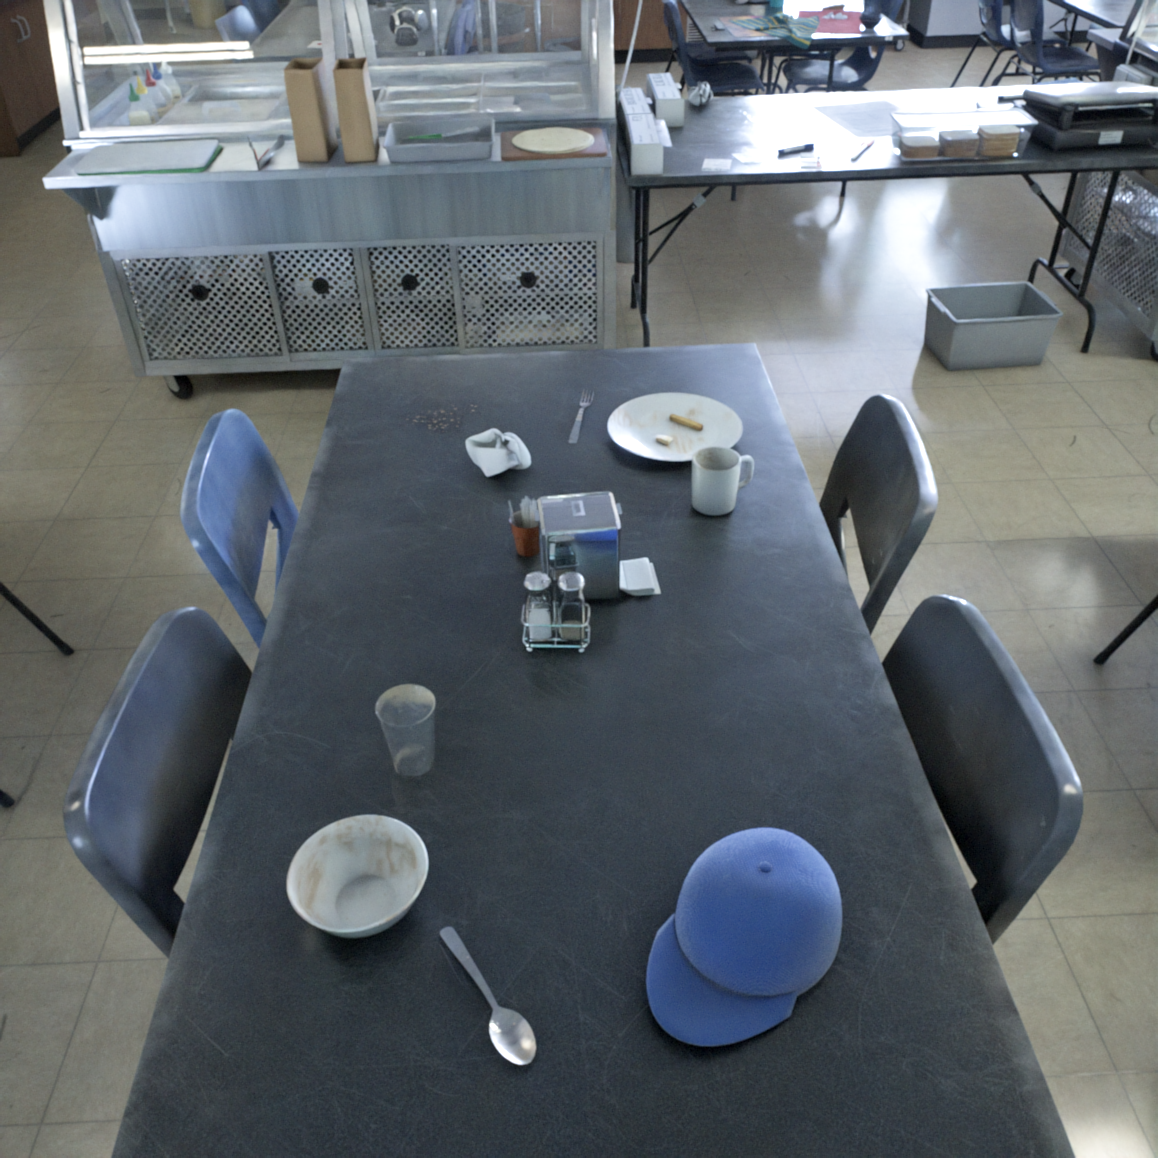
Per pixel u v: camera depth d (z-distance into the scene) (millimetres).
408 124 3109
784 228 4919
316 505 1860
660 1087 1035
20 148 6272
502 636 1570
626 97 3624
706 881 1122
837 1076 1039
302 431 3549
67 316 4346
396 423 2081
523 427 2055
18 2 6127
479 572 1695
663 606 1615
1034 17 5227
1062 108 3279
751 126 3640
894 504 1818
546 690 1477
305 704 1468
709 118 3732
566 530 1537
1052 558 2891
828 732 1400
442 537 1773
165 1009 1114
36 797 2315
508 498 1861
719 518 1795
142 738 1390
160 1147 1002
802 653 1523
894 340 3969
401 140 3056
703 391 2151
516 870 1240
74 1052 1853
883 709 1431
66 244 5005
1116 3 5132
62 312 4379
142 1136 1011
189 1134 1011
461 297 3518
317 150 2969
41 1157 1714
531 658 1530
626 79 7224
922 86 6869
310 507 1855
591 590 1607
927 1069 1042
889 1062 1048
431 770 1366
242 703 1611
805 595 1627
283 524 2099
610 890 1215
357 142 2946
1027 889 1229
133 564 2982
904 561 1678
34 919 2070
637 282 4052
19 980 1966
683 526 1780
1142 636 2632
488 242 3386
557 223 3349
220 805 1330
